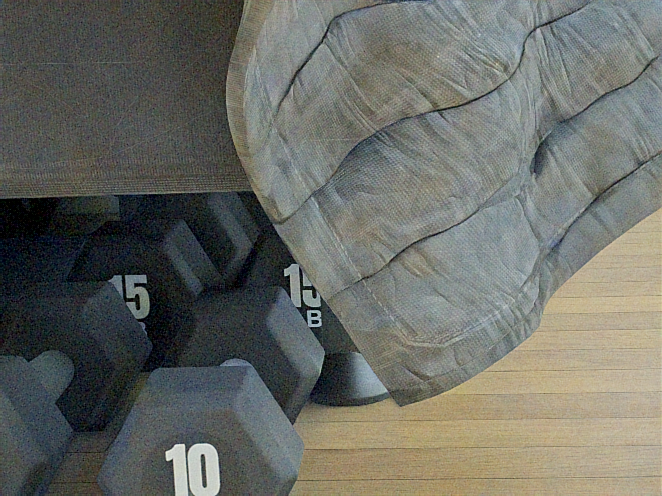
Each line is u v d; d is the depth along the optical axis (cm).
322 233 76.9
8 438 85.0
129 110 79.2
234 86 70.3
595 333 124.8
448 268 77.1
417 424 104.1
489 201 77.8
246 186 80.3
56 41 78.9
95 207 191.2
